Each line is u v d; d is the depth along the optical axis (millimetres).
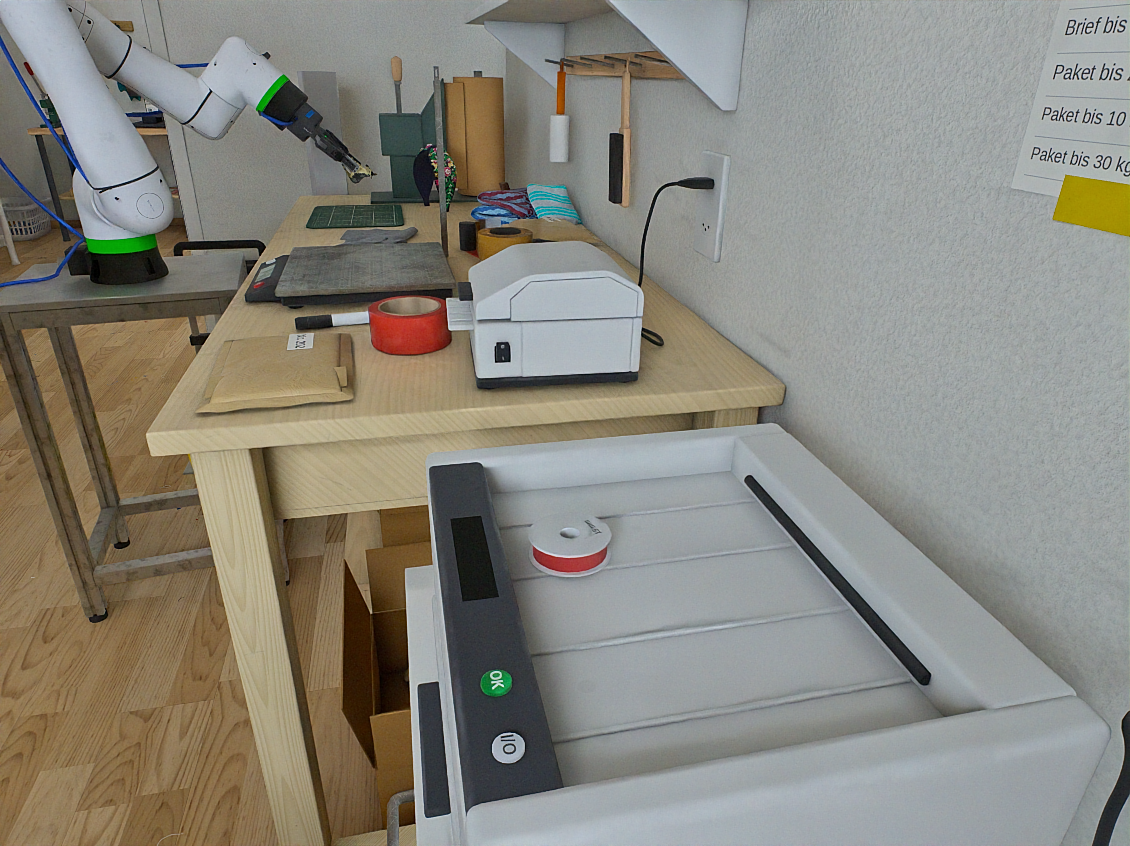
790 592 545
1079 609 519
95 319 1513
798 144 827
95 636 1742
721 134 1016
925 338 650
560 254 868
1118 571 487
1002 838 414
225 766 1425
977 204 580
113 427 2741
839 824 373
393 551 1533
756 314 957
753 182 937
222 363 882
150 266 1632
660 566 572
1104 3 463
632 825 340
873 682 462
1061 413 520
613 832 338
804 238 830
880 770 367
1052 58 502
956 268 608
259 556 837
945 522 644
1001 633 458
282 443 765
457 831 477
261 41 2542
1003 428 573
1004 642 451
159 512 2227
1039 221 526
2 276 4634
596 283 802
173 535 2120
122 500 2028
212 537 814
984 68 563
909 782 370
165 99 1567
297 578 1951
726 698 452
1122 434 477
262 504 823
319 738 1488
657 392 844
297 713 945
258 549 833
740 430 712
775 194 886
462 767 372
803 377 856
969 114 581
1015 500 567
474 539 543
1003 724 393
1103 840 397
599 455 673
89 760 1432
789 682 465
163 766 1422
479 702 404
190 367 891
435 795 510
